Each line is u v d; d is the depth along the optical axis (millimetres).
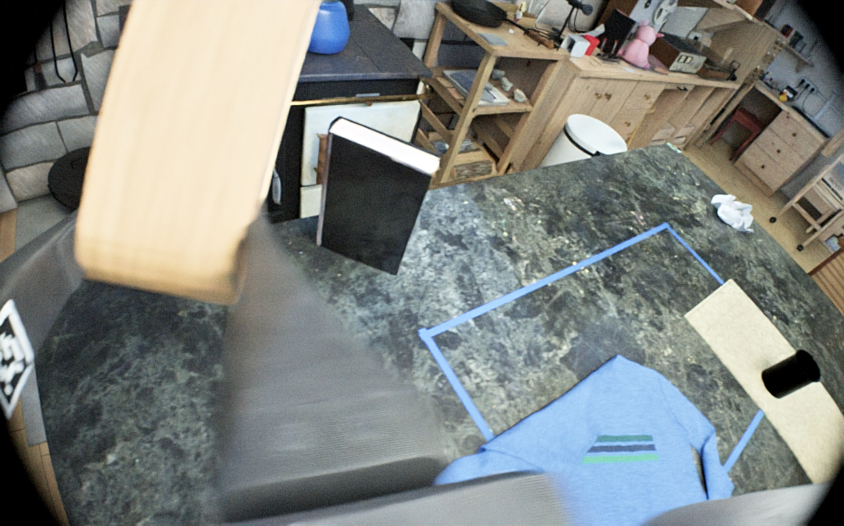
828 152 3122
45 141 1250
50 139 1261
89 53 1147
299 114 1094
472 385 618
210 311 570
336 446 53
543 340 712
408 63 1193
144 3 96
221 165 113
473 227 846
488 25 1610
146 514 397
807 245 3214
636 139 2998
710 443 661
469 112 1729
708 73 2464
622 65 2017
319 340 72
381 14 1611
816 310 1080
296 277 93
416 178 536
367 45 1198
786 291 1083
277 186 1154
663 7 2003
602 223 994
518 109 1889
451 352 644
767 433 725
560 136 1783
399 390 64
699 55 2331
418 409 62
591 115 2149
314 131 1131
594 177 1126
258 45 110
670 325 835
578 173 1113
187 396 491
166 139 106
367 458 52
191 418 476
